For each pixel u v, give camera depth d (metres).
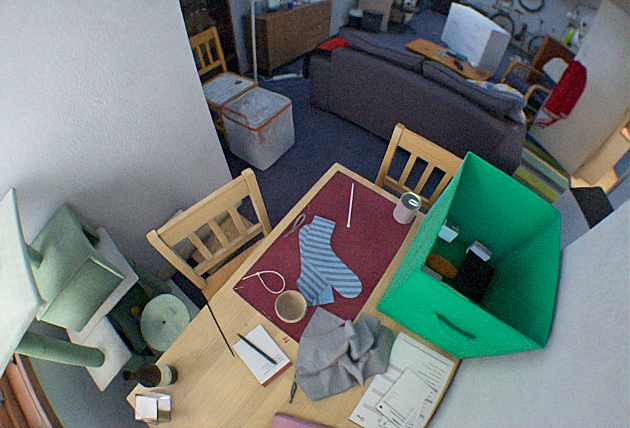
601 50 1.147
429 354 0.663
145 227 1.138
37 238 0.598
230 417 0.562
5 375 0.322
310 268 0.797
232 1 2.007
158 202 1.140
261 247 0.832
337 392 0.606
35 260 0.527
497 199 0.643
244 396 0.597
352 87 1.955
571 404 0.210
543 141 2.310
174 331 0.856
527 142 2.365
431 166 1.019
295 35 2.558
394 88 1.717
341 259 0.818
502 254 0.763
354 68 1.808
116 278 0.735
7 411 0.240
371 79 1.787
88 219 0.823
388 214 0.911
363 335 0.668
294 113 2.341
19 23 0.247
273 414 0.576
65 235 0.613
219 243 1.597
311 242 0.841
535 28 3.857
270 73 2.711
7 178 0.440
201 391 0.592
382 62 1.672
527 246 0.624
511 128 1.583
